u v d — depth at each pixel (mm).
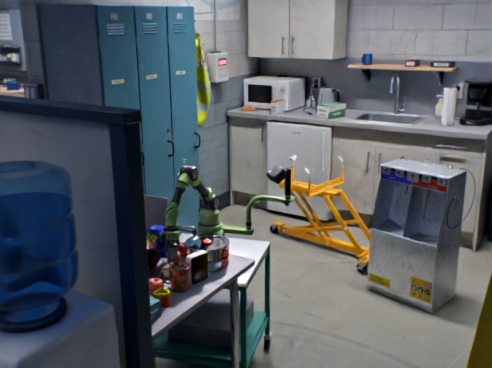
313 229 4371
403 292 3572
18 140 1749
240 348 2715
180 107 3816
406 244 3486
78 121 1595
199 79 4565
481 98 4436
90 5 3082
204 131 4897
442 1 4579
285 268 4071
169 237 2348
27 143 1730
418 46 4752
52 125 1654
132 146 1527
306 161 4842
